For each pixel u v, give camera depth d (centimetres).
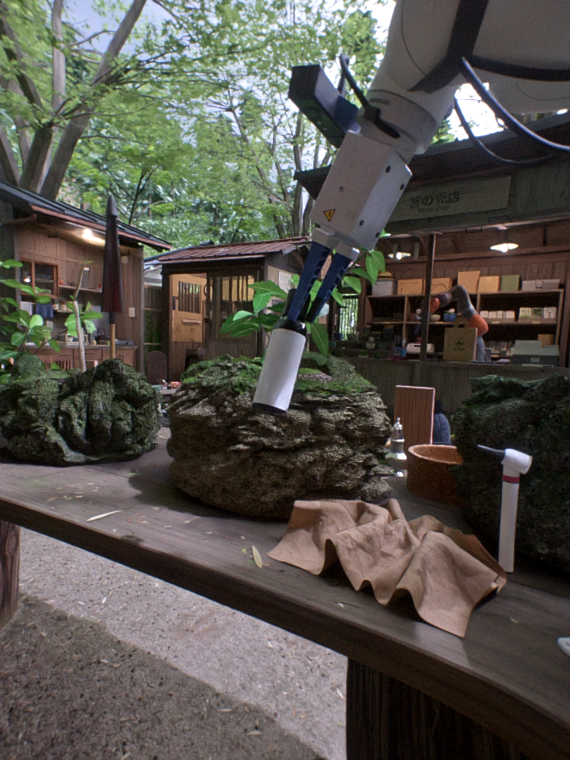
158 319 721.4
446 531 66.7
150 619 156.4
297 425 68.4
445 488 82.9
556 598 54.7
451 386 396.9
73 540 70.0
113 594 170.0
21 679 134.0
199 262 671.0
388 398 424.8
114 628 151.0
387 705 64.1
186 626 152.6
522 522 61.6
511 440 63.4
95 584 176.4
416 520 68.1
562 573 60.7
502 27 34.5
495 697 41.1
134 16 559.8
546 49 34.8
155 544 63.0
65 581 178.3
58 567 188.7
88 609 161.1
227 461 72.0
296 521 64.1
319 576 56.0
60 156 571.0
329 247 44.9
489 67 35.0
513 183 369.3
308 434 70.1
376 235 48.0
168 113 743.7
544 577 59.2
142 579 180.5
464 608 50.3
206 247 742.0
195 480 76.9
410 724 61.4
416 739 61.0
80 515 72.3
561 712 39.8
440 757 59.8
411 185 410.2
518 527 62.1
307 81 42.0
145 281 1476.6
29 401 97.2
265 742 113.3
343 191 43.3
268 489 70.8
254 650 142.3
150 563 61.9
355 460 71.2
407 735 61.9
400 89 40.1
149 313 704.0
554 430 58.7
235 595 54.8
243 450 70.7
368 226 45.5
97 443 101.3
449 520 75.8
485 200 377.0
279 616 51.7
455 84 37.7
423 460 85.2
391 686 63.8
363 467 72.7
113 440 101.9
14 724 123.1
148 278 1477.7
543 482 59.5
